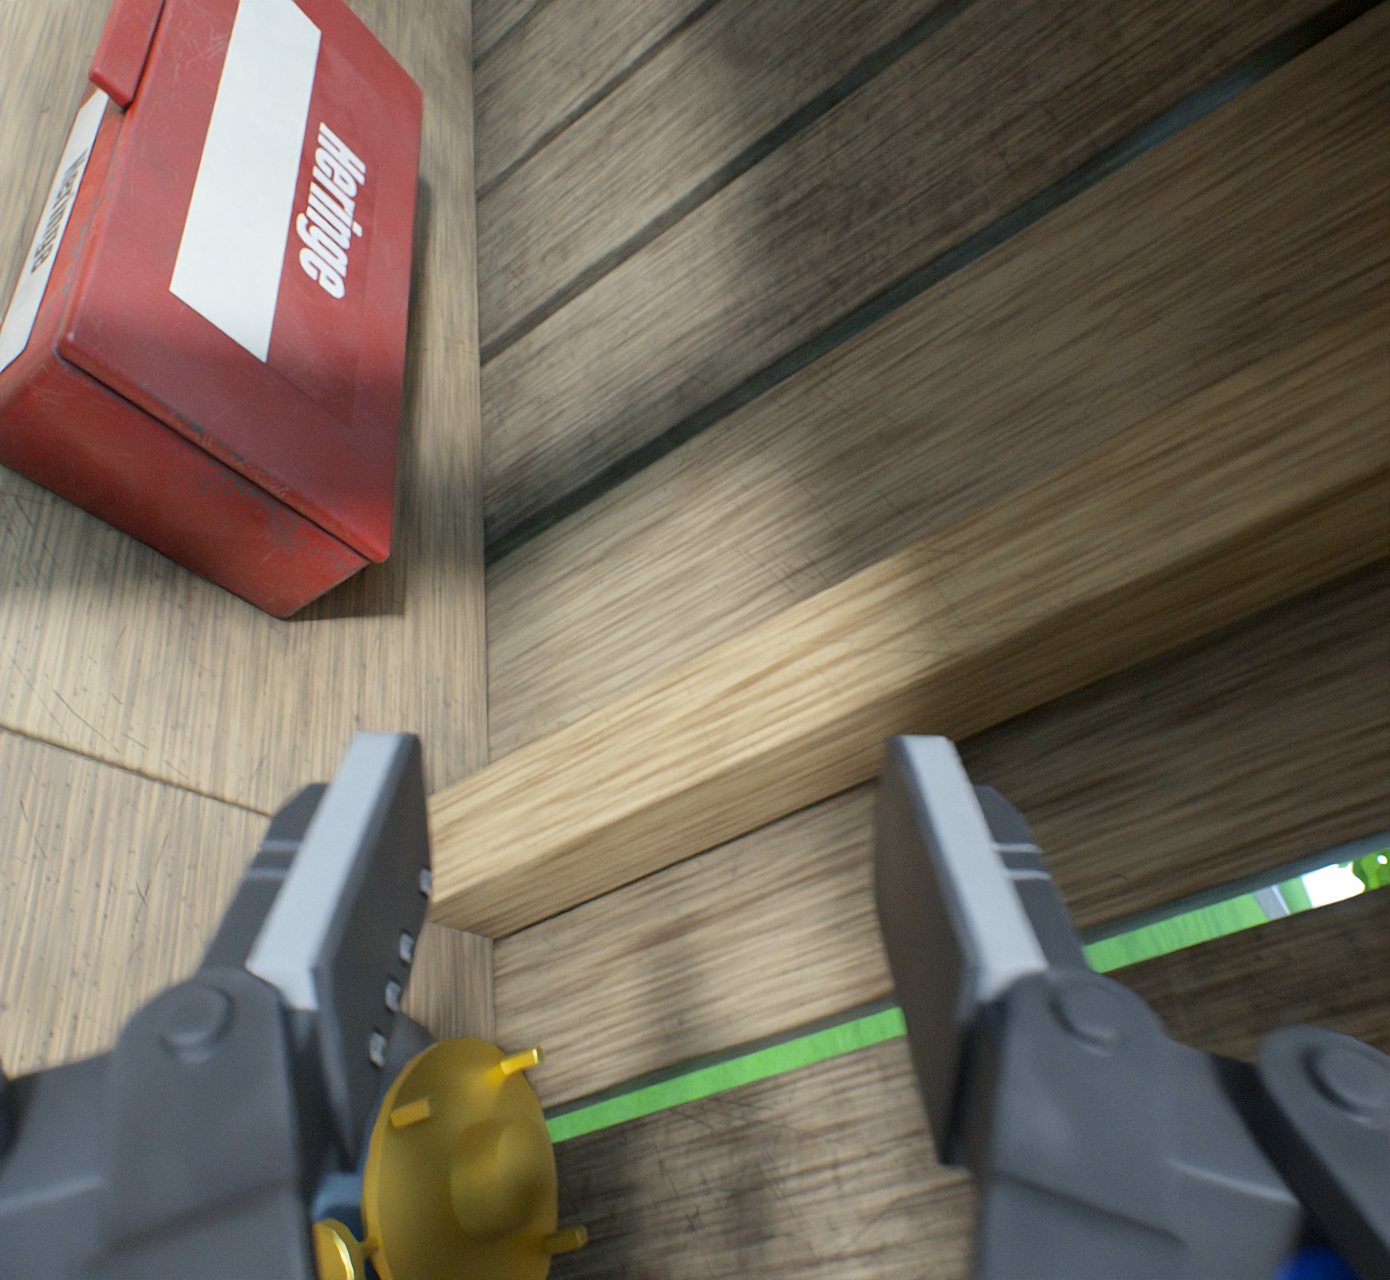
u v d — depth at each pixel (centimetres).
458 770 45.7
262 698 38.0
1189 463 28.7
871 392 45.3
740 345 51.0
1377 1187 7.3
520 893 40.1
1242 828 31.4
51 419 31.3
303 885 9.7
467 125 68.2
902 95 50.5
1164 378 37.8
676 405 52.2
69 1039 28.5
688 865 42.2
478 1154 26.1
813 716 32.8
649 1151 38.8
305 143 42.0
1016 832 11.4
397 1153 25.4
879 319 48.3
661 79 62.5
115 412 31.4
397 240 45.3
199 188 35.8
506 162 69.6
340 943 9.2
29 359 30.4
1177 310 38.4
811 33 55.9
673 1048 39.8
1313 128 37.8
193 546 36.1
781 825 40.4
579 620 50.8
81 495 33.7
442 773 44.7
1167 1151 7.5
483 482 59.1
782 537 45.4
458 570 50.7
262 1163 7.1
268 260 37.6
